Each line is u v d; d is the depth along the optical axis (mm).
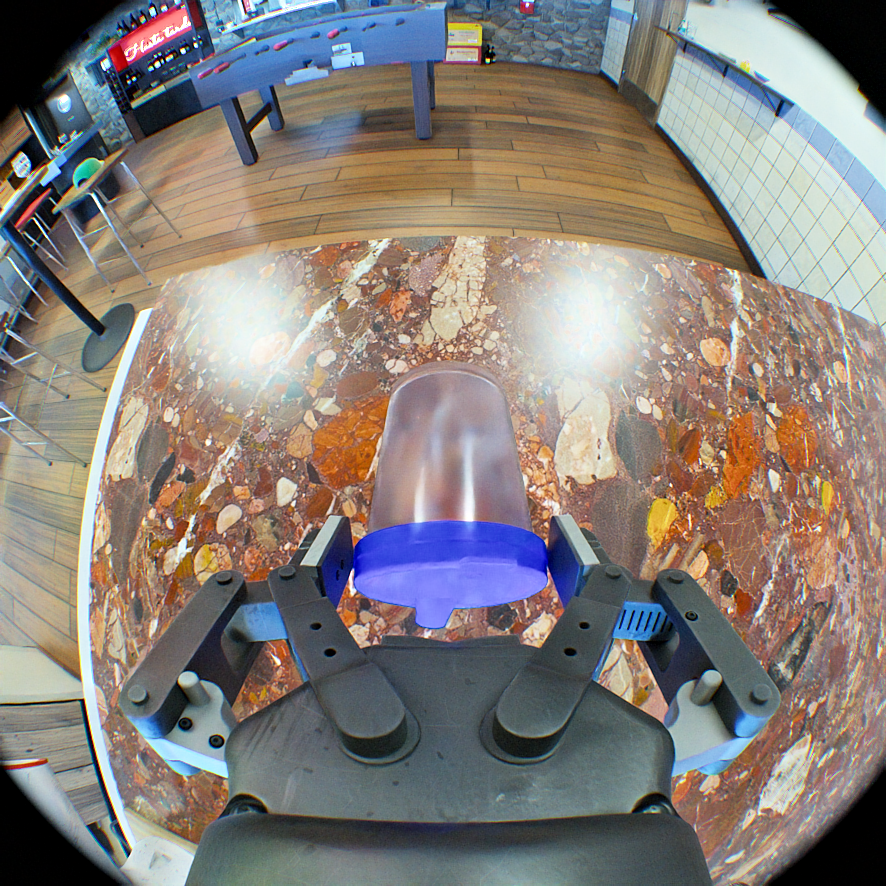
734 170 1411
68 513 1165
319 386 344
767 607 256
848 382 339
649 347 352
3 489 1205
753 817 159
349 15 1326
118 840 475
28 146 1310
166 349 371
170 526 300
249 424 333
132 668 248
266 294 388
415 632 271
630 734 50
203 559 290
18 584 1017
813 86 470
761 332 362
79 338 1526
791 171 957
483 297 374
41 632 946
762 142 1068
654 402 331
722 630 69
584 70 2756
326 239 1594
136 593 277
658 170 1858
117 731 217
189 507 307
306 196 1745
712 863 140
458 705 62
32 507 1171
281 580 98
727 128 1300
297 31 1059
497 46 2616
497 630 270
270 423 333
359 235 1591
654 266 393
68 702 707
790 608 252
